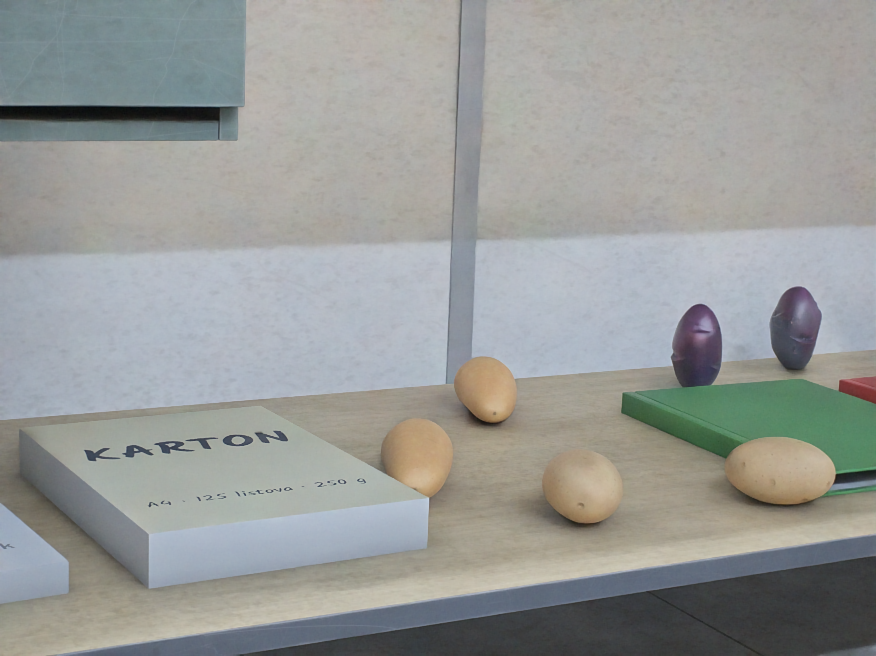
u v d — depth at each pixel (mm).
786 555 1271
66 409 1659
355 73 1737
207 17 933
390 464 1347
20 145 1590
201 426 1404
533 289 1889
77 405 1664
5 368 1623
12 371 1627
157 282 1679
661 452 1527
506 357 1889
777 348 1897
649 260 1956
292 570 1176
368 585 1152
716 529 1307
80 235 1633
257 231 1719
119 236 1652
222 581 1148
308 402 1662
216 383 1729
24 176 1597
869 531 1317
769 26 1974
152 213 1663
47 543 1144
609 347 1953
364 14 1730
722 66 1953
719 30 1942
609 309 1942
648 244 1951
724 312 2022
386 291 1802
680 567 1225
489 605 1152
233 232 1707
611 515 1332
